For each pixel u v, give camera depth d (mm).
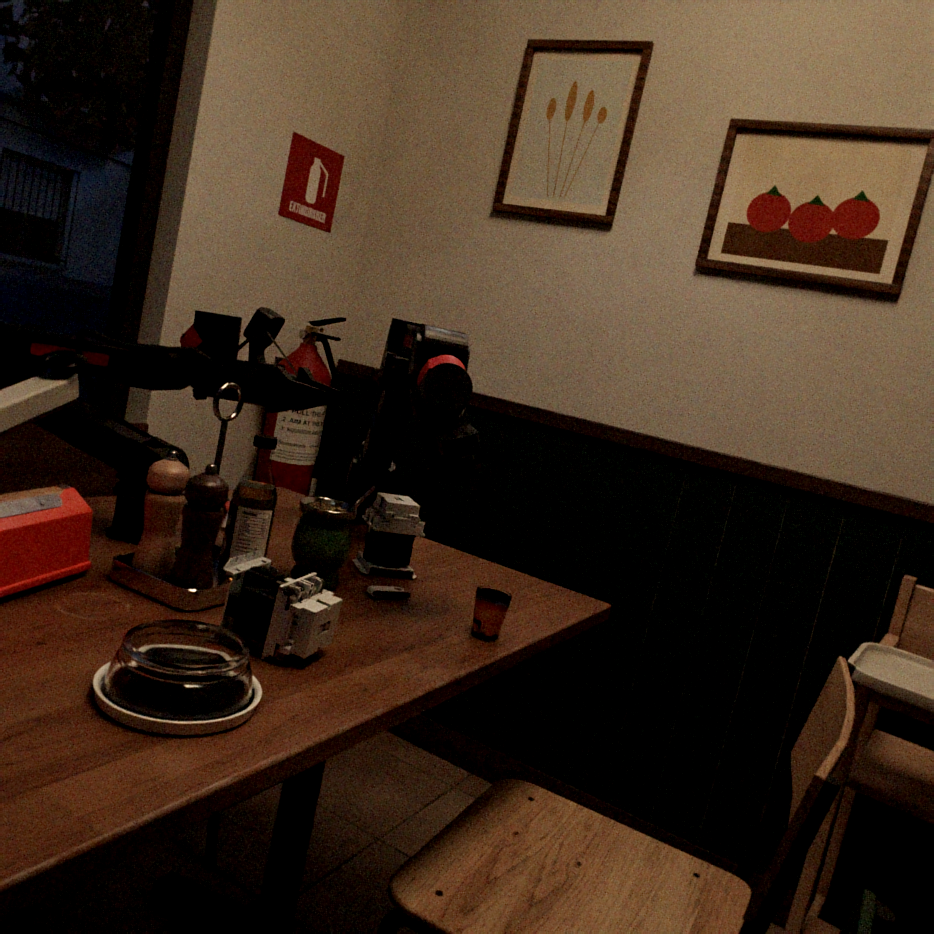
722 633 1948
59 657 796
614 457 2076
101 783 616
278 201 2148
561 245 2158
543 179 2178
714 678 1957
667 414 2023
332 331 2451
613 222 2090
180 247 1924
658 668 2022
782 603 1884
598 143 2105
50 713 695
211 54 1871
